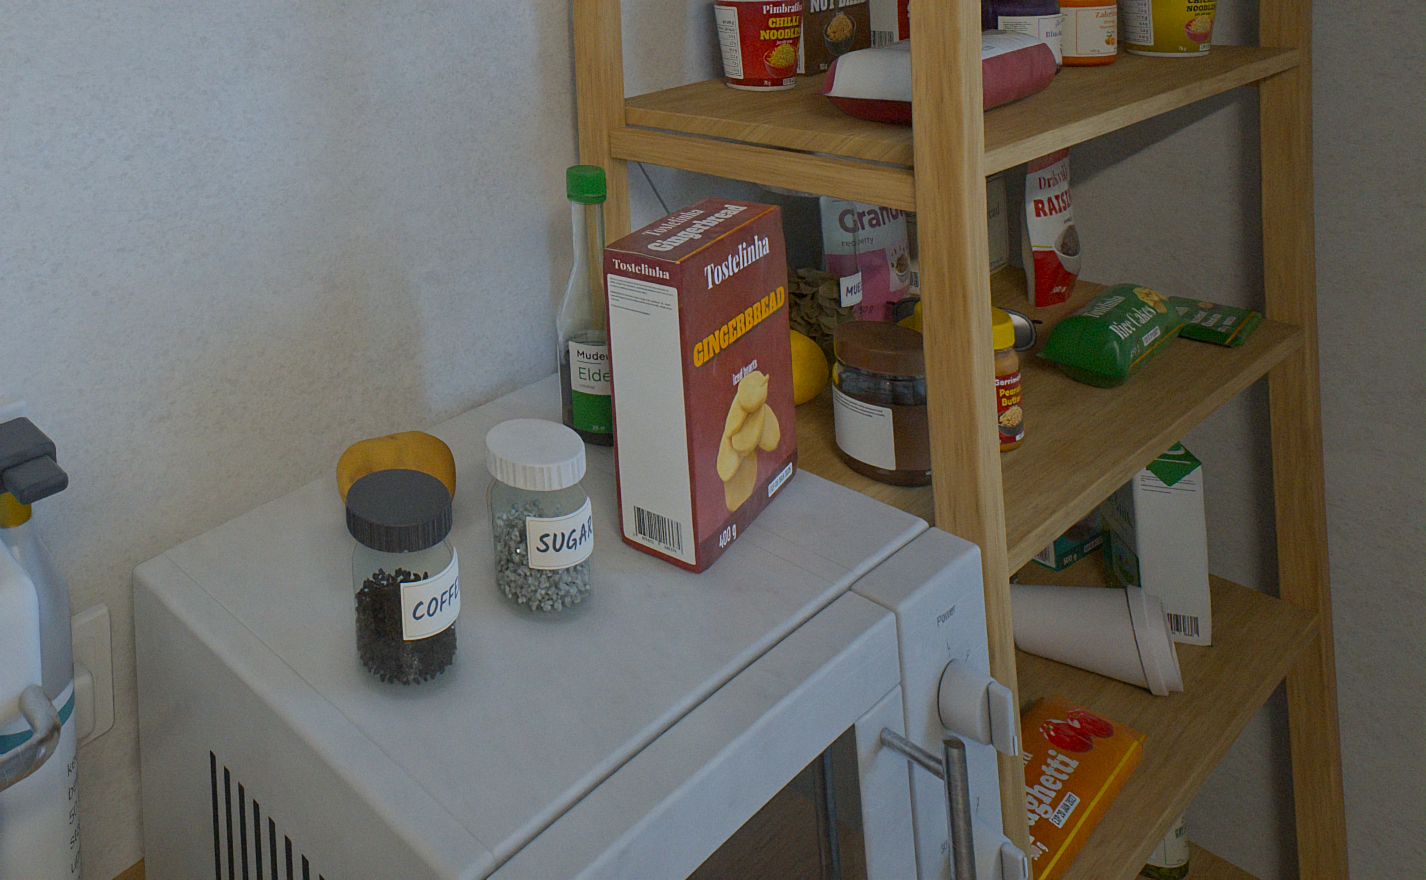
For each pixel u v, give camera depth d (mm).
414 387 1012
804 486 863
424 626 653
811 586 747
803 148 967
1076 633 1207
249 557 800
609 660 682
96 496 823
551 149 1118
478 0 1050
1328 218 1325
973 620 786
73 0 798
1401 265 1286
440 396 1032
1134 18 1269
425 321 1018
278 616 735
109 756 837
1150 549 1269
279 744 659
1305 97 1283
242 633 721
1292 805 1420
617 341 779
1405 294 1287
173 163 852
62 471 638
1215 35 1380
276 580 772
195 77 862
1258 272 1375
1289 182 1294
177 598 760
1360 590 1346
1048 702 1144
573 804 592
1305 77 1282
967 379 853
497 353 1077
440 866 555
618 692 657
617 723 635
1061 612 1220
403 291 1001
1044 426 1078
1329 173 1320
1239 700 1192
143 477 845
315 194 937
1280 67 1241
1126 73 1169
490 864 556
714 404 774
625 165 1107
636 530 785
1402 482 1308
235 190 887
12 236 776
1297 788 1360
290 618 732
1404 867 1352
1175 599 1268
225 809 715
